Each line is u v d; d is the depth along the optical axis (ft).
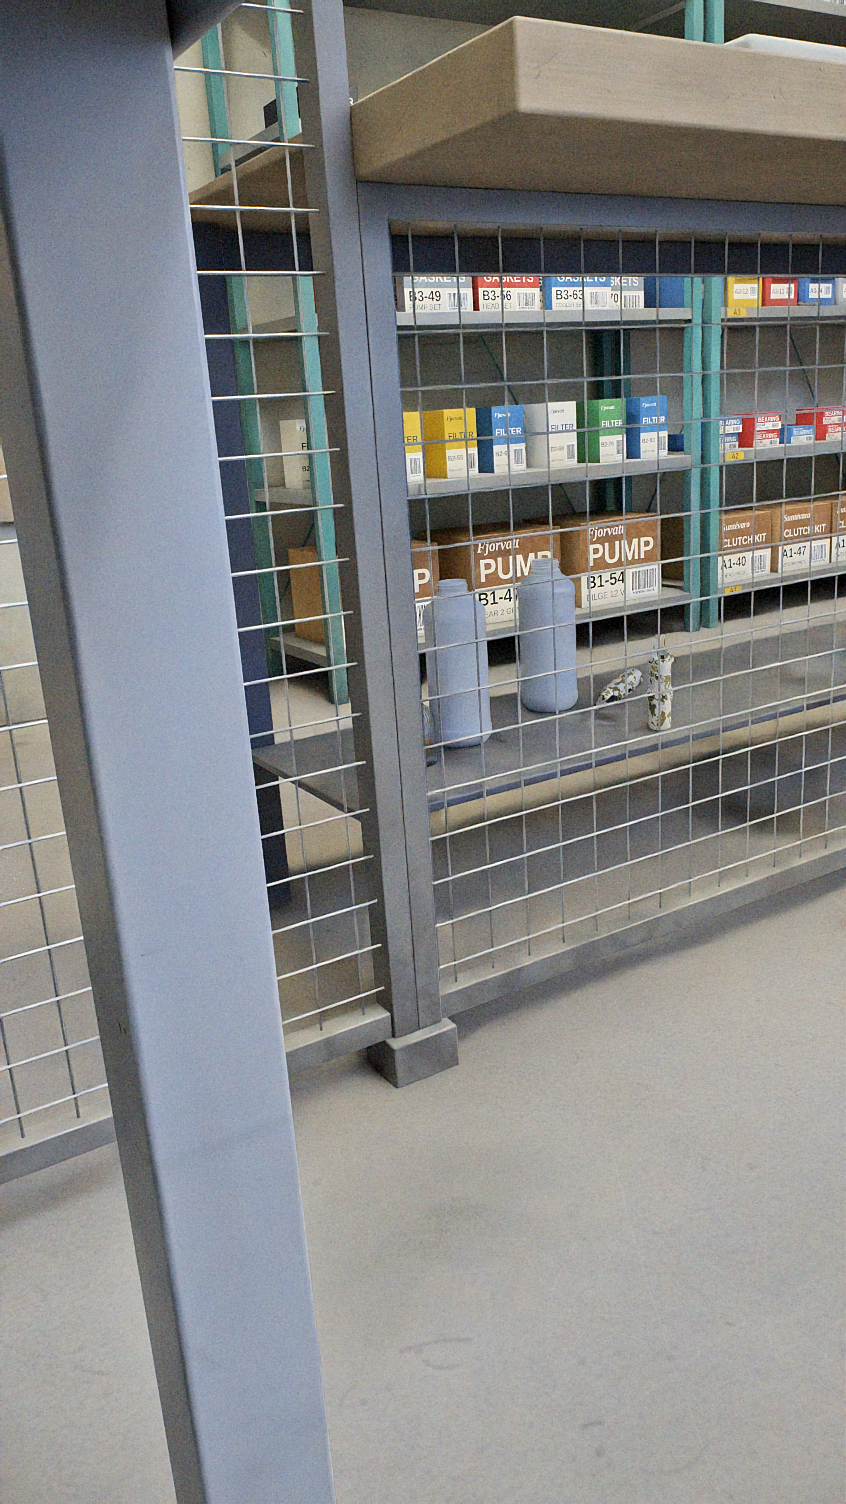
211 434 1.058
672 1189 3.400
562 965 4.371
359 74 9.756
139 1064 1.160
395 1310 3.011
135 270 0.990
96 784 1.073
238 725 1.135
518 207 3.565
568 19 10.187
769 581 11.688
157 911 1.132
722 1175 3.447
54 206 0.946
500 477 9.687
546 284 9.796
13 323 0.972
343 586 3.626
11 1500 2.544
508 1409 2.692
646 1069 4.013
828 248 6.771
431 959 4.005
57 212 0.948
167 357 1.021
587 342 11.596
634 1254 3.153
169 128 0.980
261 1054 1.232
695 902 4.697
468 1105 3.873
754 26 10.724
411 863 3.870
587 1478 2.507
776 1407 2.652
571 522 10.637
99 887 1.136
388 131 3.065
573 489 11.901
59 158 0.940
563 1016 4.394
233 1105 1.227
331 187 3.218
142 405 1.018
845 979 4.531
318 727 8.698
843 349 13.561
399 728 3.728
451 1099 3.913
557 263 5.801
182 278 1.013
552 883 5.612
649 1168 3.499
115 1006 1.187
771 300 11.253
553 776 4.698
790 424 12.516
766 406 13.100
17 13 0.902
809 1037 4.145
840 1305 2.933
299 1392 1.363
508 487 3.812
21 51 0.909
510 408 9.847
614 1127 3.706
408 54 9.948
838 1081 3.873
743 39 4.333
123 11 0.942
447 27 10.083
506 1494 2.483
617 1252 3.164
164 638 1.075
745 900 4.859
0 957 5.200
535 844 6.120
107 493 1.019
